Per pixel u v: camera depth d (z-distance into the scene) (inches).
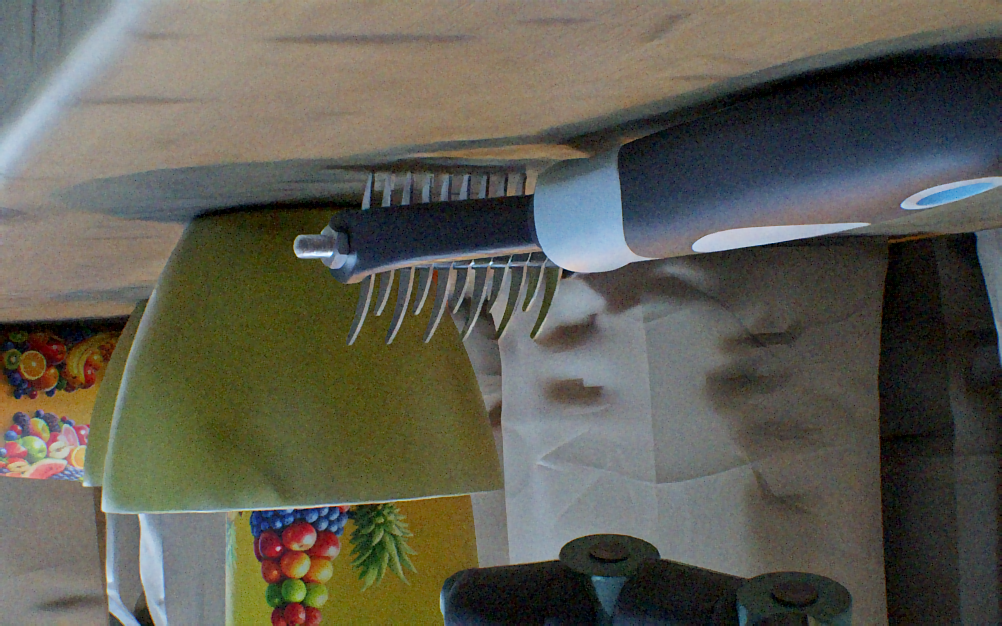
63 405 36.09
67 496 55.33
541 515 28.81
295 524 23.64
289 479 18.85
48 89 13.29
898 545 29.19
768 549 26.34
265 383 19.08
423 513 23.90
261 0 10.26
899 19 11.72
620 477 27.00
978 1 11.26
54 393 36.08
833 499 26.79
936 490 28.62
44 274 26.62
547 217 16.02
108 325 37.29
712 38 12.08
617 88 13.75
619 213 15.21
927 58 13.15
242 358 19.20
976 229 27.35
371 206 17.38
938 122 12.54
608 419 27.07
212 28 10.91
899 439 29.44
